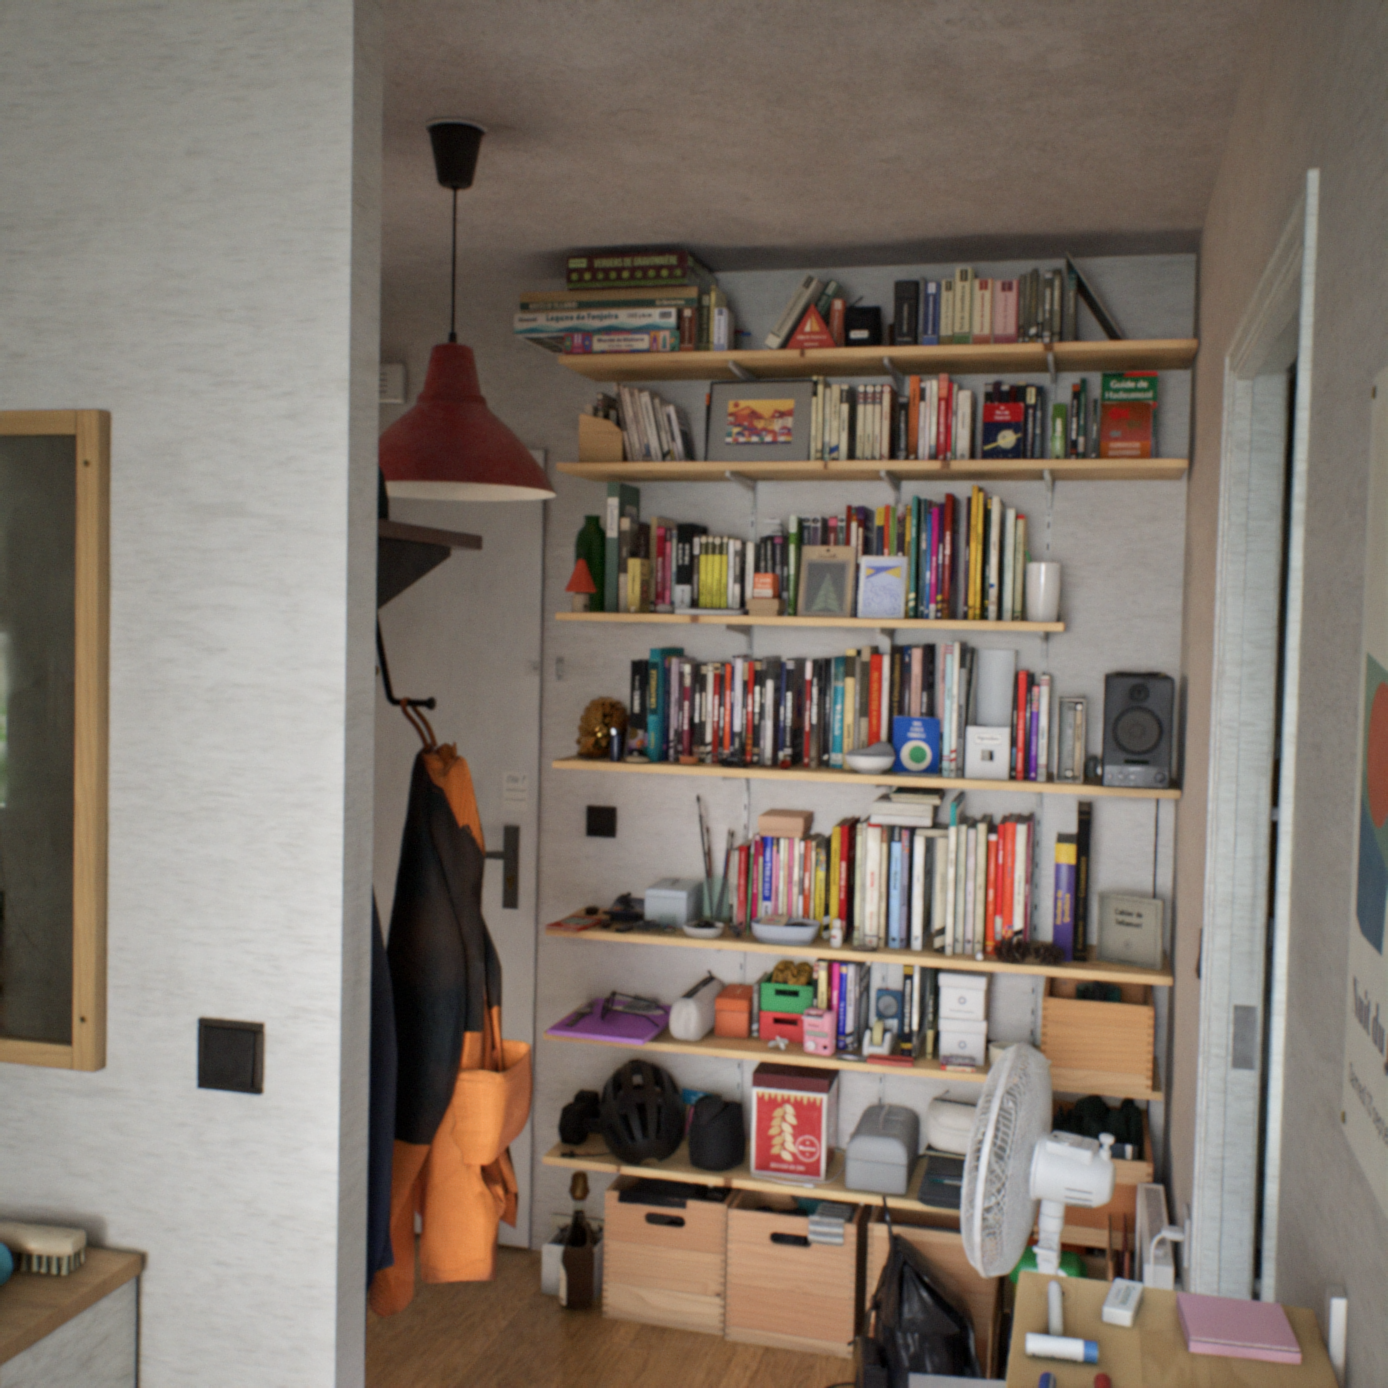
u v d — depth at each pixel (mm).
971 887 3411
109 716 1707
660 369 3604
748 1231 3464
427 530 1842
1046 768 3404
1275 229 1827
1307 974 1353
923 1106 3684
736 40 2263
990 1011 3634
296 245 1627
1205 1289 2369
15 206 1715
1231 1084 2359
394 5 2165
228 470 1658
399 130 2715
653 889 3642
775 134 2688
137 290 1679
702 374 3664
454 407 2634
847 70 2374
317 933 1649
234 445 1655
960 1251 3361
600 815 3862
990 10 2134
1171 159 2780
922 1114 3686
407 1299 2131
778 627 3735
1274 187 1855
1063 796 3573
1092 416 3275
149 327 1676
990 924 3413
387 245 3551
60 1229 1674
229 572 1662
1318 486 1389
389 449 2585
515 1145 3944
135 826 1704
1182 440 3476
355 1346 1709
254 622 1656
